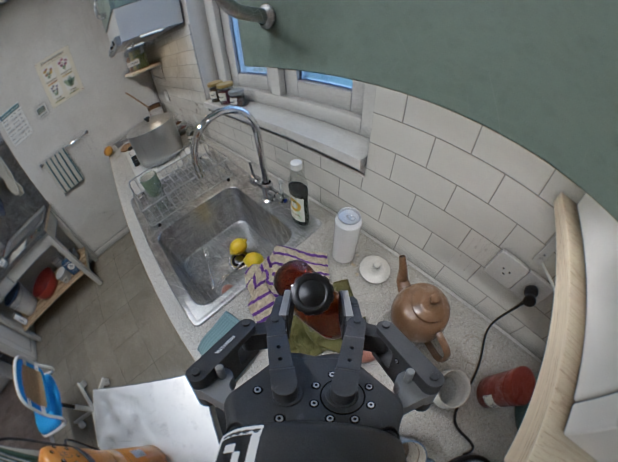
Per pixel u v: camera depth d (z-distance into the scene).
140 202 0.856
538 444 0.058
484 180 0.337
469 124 0.302
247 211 0.936
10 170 0.791
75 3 0.537
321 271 0.611
